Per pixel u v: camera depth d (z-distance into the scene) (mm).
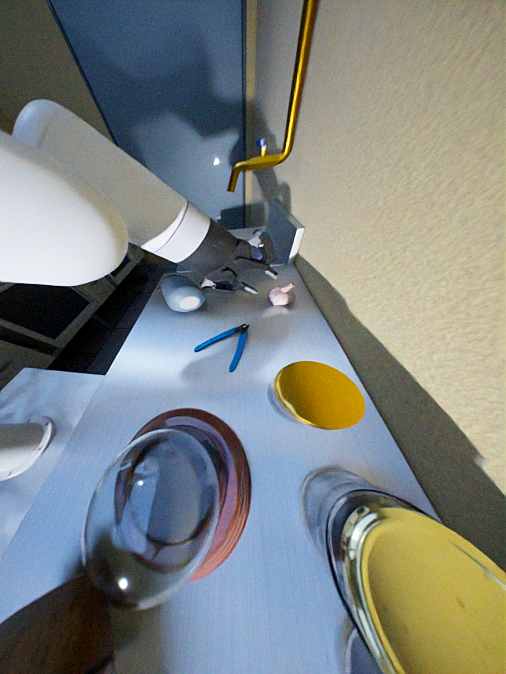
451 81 124
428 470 153
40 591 144
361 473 168
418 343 156
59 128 94
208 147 1279
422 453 157
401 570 85
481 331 115
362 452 179
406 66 154
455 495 134
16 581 149
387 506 103
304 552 140
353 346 246
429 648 72
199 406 235
